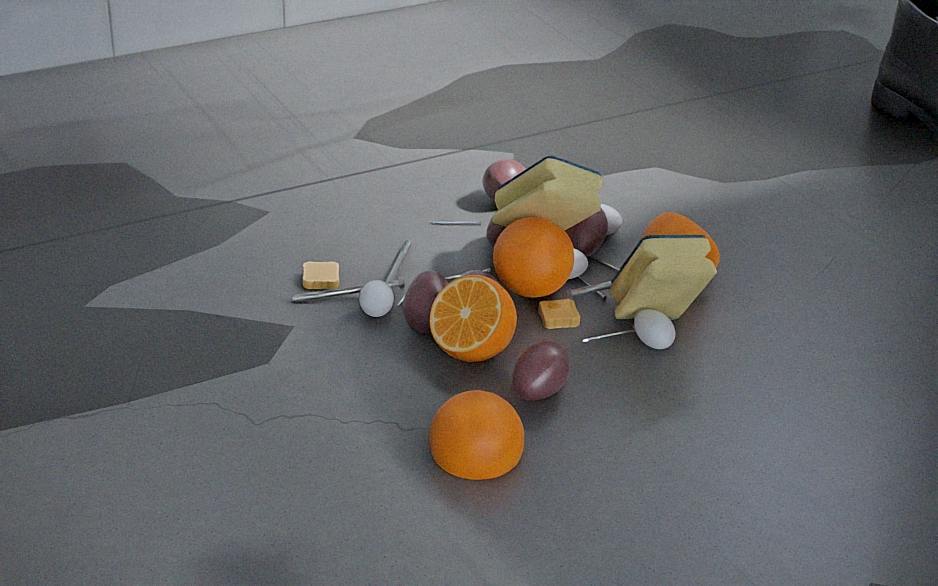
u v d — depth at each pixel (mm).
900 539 1429
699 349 1701
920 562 1401
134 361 1647
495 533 1419
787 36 2536
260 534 1408
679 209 1991
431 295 1682
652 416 1588
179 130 2153
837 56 2466
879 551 1413
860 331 1744
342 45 2445
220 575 1358
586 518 1442
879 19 2620
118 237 1881
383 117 2210
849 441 1560
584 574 1374
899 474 1515
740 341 1718
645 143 2161
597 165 2095
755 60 2441
